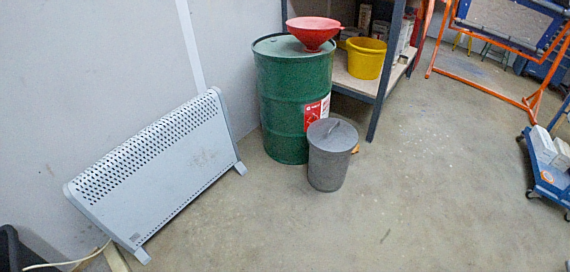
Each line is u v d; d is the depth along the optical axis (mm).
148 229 805
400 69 1396
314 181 1053
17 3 285
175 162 828
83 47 497
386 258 820
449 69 2252
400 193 1052
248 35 1060
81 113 570
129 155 652
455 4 1654
